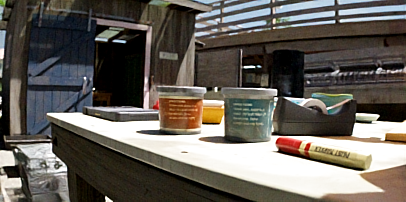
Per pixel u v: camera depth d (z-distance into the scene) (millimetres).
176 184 324
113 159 444
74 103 4517
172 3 5695
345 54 2553
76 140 583
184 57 6023
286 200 212
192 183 306
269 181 231
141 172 380
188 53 6083
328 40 6034
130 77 7084
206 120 677
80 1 4500
